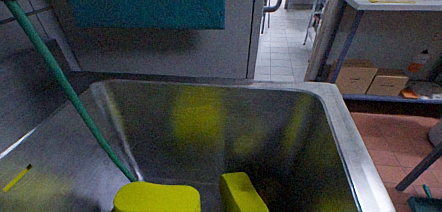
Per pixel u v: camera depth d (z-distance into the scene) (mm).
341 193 267
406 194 1417
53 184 375
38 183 348
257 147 522
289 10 5222
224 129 499
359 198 234
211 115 477
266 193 532
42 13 423
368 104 2196
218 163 581
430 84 2105
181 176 643
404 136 1832
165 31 440
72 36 475
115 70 519
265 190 532
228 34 427
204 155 568
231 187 501
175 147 563
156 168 634
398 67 2151
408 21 1879
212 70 484
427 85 2091
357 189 242
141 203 436
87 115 356
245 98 437
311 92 400
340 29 1993
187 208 428
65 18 450
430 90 2022
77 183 429
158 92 456
